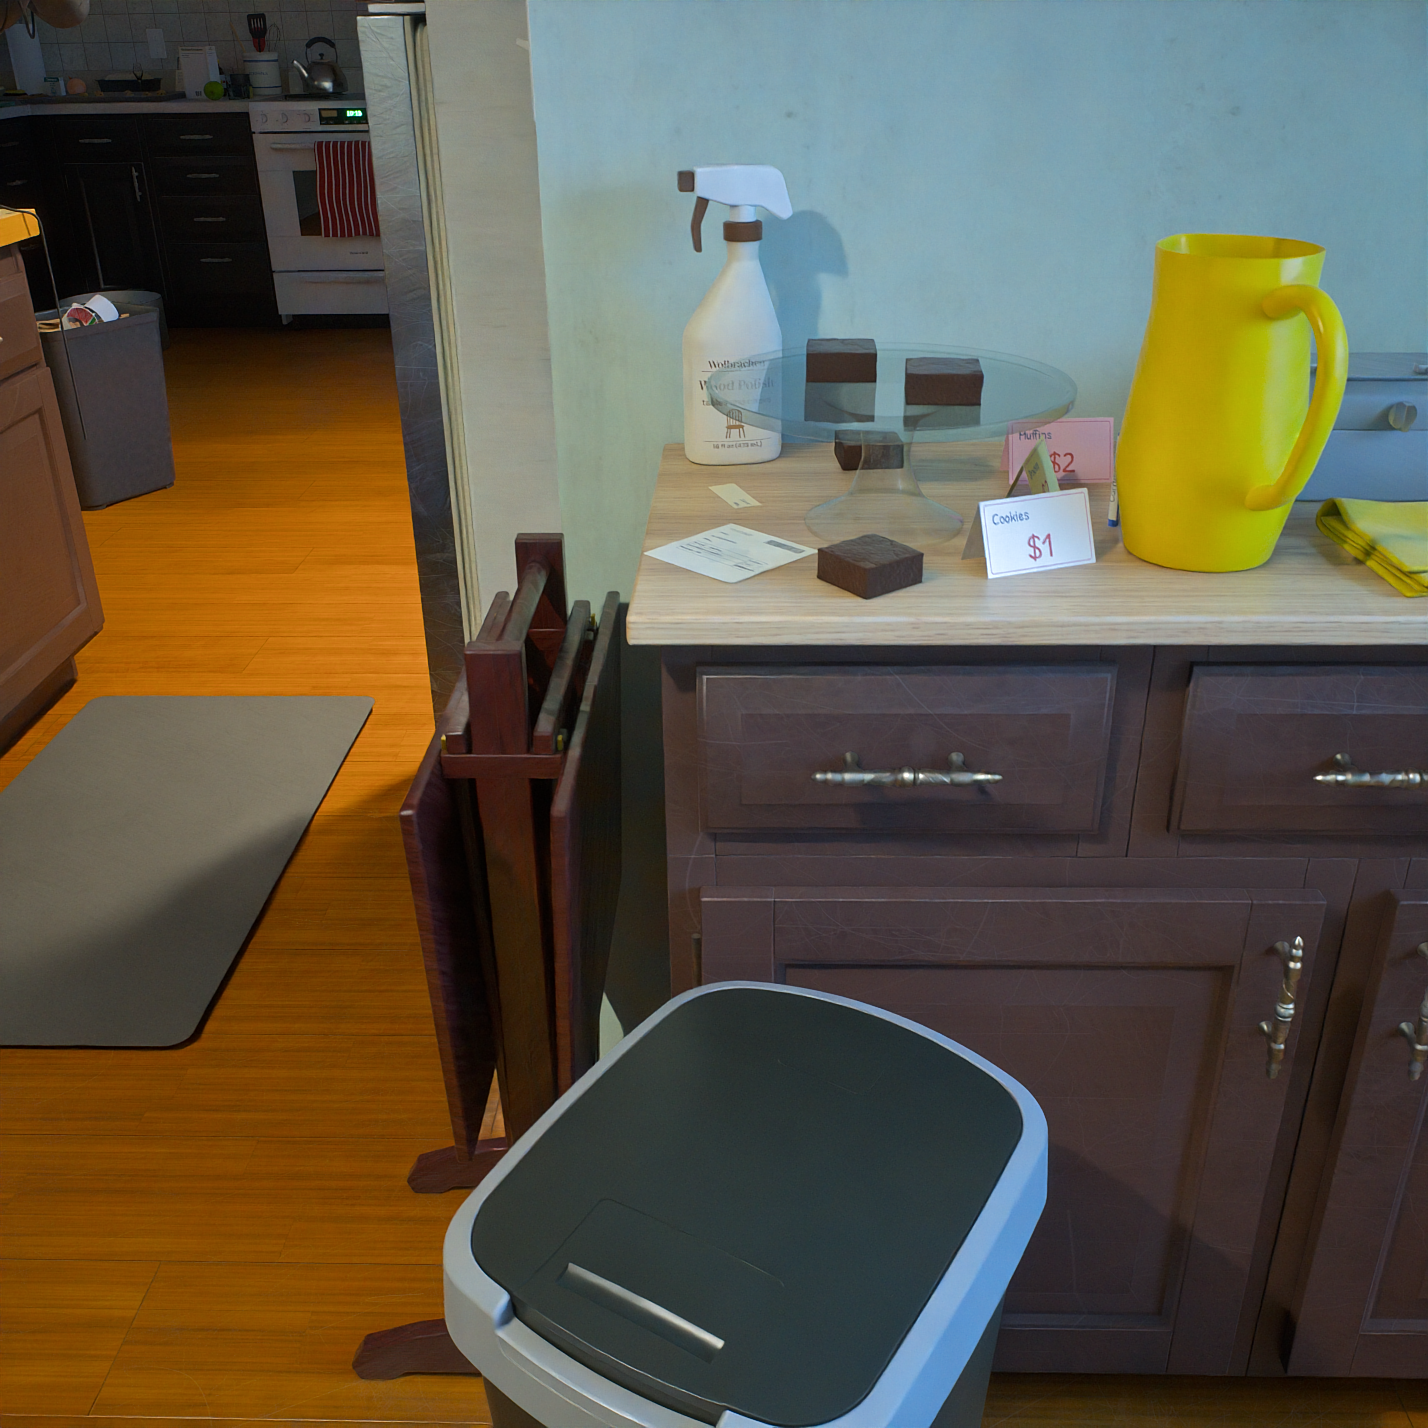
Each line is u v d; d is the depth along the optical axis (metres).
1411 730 1.007
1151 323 1.000
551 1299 0.783
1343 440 1.147
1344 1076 1.169
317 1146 1.727
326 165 5.734
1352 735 1.010
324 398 5.071
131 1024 1.912
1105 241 1.281
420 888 1.066
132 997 1.965
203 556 3.611
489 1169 1.635
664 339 1.332
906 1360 0.750
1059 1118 1.175
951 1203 0.838
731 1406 0.723
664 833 1.570
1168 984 1.117
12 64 6.128
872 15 1.206
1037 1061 1.149
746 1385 0.732
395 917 2.161
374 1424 1.386
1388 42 1.204
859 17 1.207
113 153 5.846
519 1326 0.789
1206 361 0.964
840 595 1.001
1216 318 0.953
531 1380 0.774
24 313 2.565
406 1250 1.580
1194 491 0.993
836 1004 1.002
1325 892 1.091
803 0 1.203
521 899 1.170
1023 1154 0.882
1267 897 1.078
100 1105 1.797
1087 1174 1.201
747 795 1.046
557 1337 0.775
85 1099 1.807
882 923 1.092
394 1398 1.412
